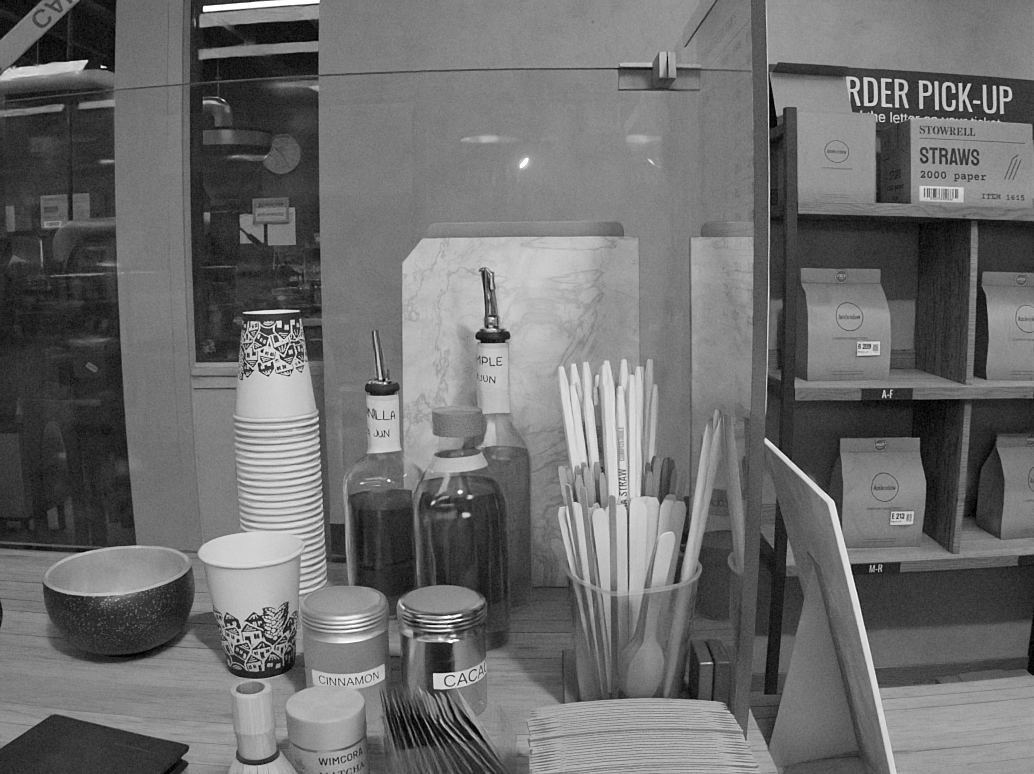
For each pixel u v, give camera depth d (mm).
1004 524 2058
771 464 783
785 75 2110
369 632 662
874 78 2128
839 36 2139
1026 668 2330
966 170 1903
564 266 950
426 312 955
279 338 906
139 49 2330
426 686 663
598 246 949
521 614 888
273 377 904
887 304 2225
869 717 640
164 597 747
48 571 764
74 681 711
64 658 754
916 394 1908
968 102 2127
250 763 490
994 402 2250
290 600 742
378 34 2169
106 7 5234
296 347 920
